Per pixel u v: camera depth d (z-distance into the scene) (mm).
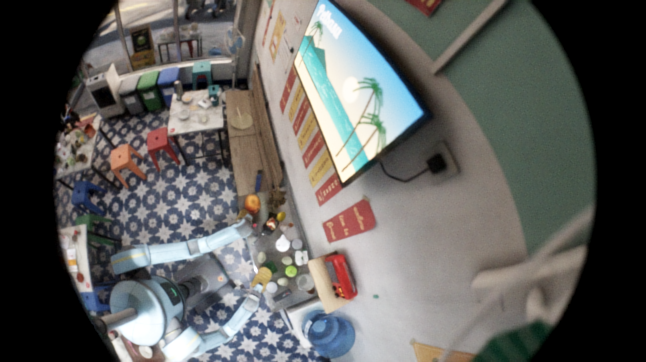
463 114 343
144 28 1698
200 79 2114
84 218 863
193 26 1992
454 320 396
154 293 487
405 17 384
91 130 900
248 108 2214
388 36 458
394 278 631
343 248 935
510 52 199
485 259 329
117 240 1232
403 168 537
